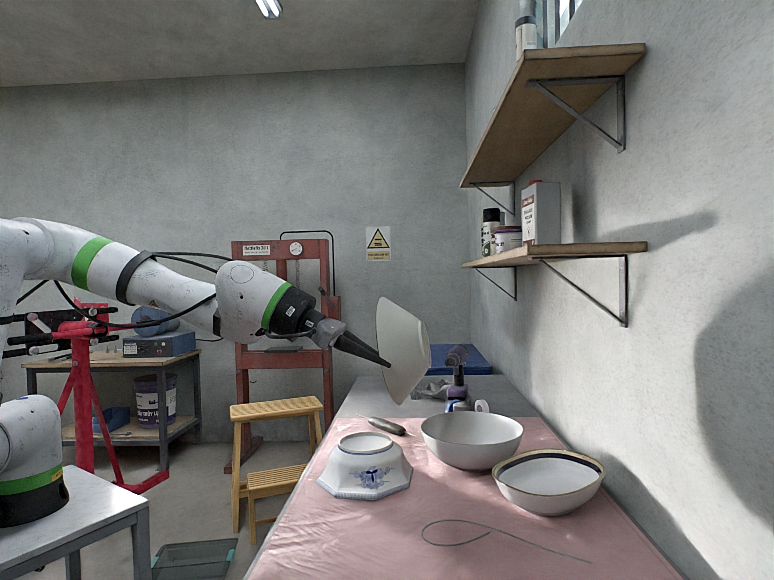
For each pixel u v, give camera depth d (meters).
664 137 0.766
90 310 2.509
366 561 0.751
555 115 1.123
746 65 0.576
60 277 0.956
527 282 1.727
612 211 0.974
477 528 0.840
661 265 0.785
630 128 0.885
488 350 2.709
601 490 0.974
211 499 2.738
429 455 1.189
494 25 2.266
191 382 3.726
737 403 0.607
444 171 3.557
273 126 3.625
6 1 2.628
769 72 0.539
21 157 3.755
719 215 0.633
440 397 1.719
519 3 1.745
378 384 2.001
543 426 1.391
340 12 2.822
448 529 0.840
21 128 3.748
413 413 1.563
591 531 0.821
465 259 3.567
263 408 2.612
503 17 2.046
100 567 2.107
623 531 0.818
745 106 0.579
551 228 1.151
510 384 1.939
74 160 3.729
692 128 0.689
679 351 0.738
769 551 0.557
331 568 0.735
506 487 0.879
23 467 0.960
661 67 0.770
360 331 3.632
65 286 3.765
